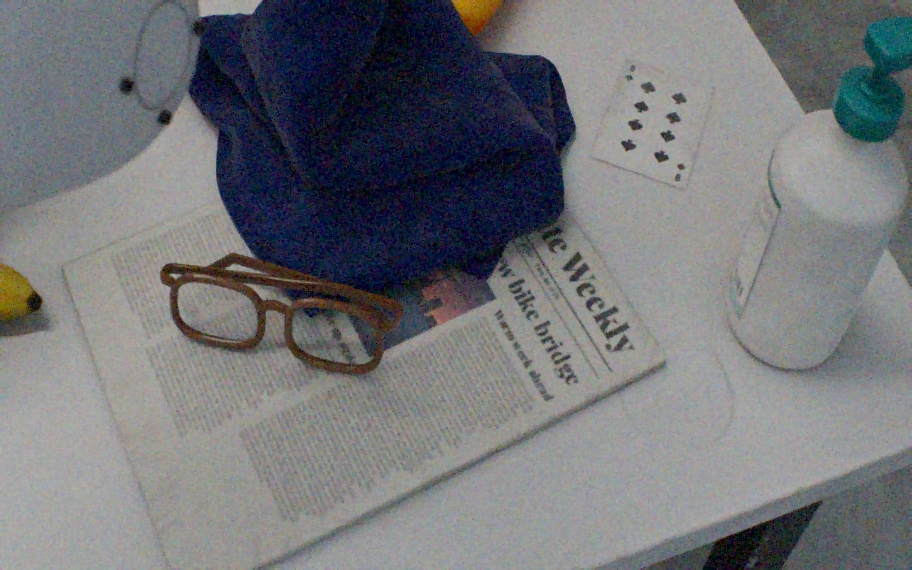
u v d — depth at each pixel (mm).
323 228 673
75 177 320
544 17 798
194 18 347
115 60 312
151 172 715
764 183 594
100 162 327
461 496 604
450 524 596
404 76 709
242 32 714
